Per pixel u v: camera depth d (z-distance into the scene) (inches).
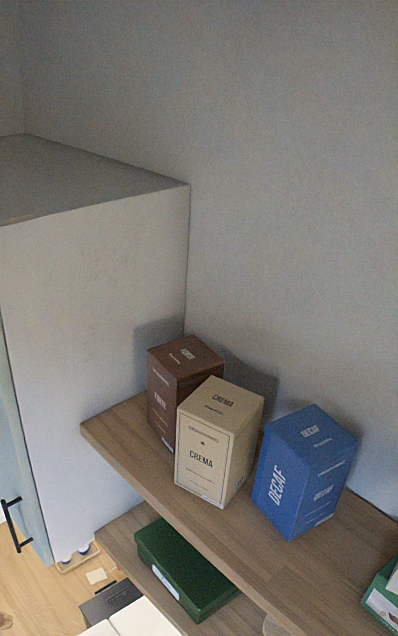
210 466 25.17
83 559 59.65
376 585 20.14
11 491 34.92
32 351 26.65
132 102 31.13
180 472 26.88
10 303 24.40
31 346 26.46
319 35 20.09
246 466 27.13
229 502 26.71
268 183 25.28
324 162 22.37
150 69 28.81
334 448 22.51
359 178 21.32
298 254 25.41
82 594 55.53
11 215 23.64
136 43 28.89
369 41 18.53
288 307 27.16
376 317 23.10
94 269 27.28
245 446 25.54
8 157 34.66
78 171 31.33
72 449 32.27
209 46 24.86
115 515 39.24
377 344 23.55
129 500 39.70
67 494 33.87
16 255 23.50
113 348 30.98
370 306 23.16
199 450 25.10
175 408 27.69
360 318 23.82
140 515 39.72
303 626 20.49
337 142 21.49
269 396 30.78
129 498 39.57
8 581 55.95
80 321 28.17
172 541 34.65
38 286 25.17
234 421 23.87
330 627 20.42
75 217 24.95
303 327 26.82
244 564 23.35
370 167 20.72
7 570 57.27
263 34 22.17
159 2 26.25
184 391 27.41
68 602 54.43
